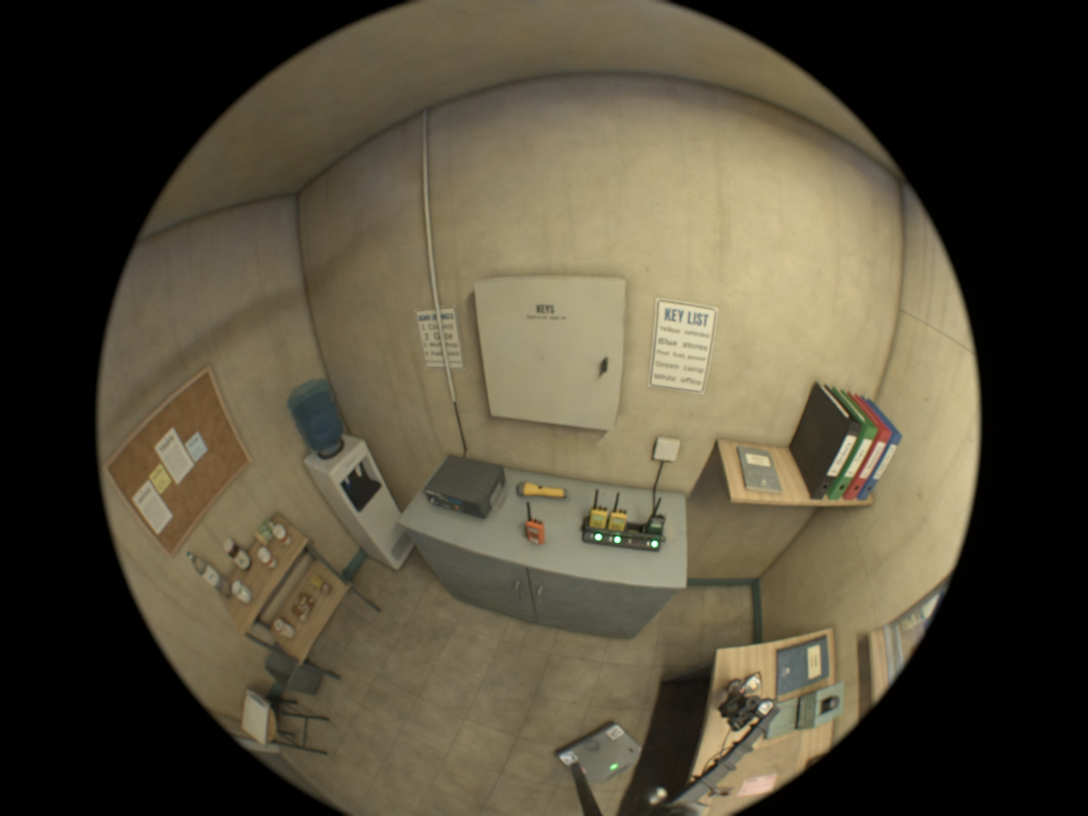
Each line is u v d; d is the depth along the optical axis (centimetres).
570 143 54.9
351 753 44.2
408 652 121.4
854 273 40.4
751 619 117.0
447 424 130.5
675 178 53.1
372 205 78.7
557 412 97.7
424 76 28.8
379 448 161.2
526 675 114.9
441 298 96.5
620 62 26.3
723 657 59.2
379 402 137.9
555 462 123.7
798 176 33.2
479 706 95.8
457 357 108.4
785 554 111.4
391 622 137.9
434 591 162.3
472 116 52.3
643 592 87.0
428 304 99.3
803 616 70.0
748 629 111.8
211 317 57.3
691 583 151.2
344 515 145.6
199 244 34.5
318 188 74.5
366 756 46.6
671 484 112.4
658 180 55.3
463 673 114.2
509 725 85.8
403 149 62.4
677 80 28.1
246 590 60.2
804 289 54.9
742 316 69.5
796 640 50.9
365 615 138.4
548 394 94.9
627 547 93.4
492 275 87.1
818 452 62.2
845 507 69.2
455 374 113.6
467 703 96.8
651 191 58.2
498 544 99.1
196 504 53.8
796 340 64.9
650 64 24.1
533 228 74.9
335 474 122.2
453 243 83.4
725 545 123.9
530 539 98.7
